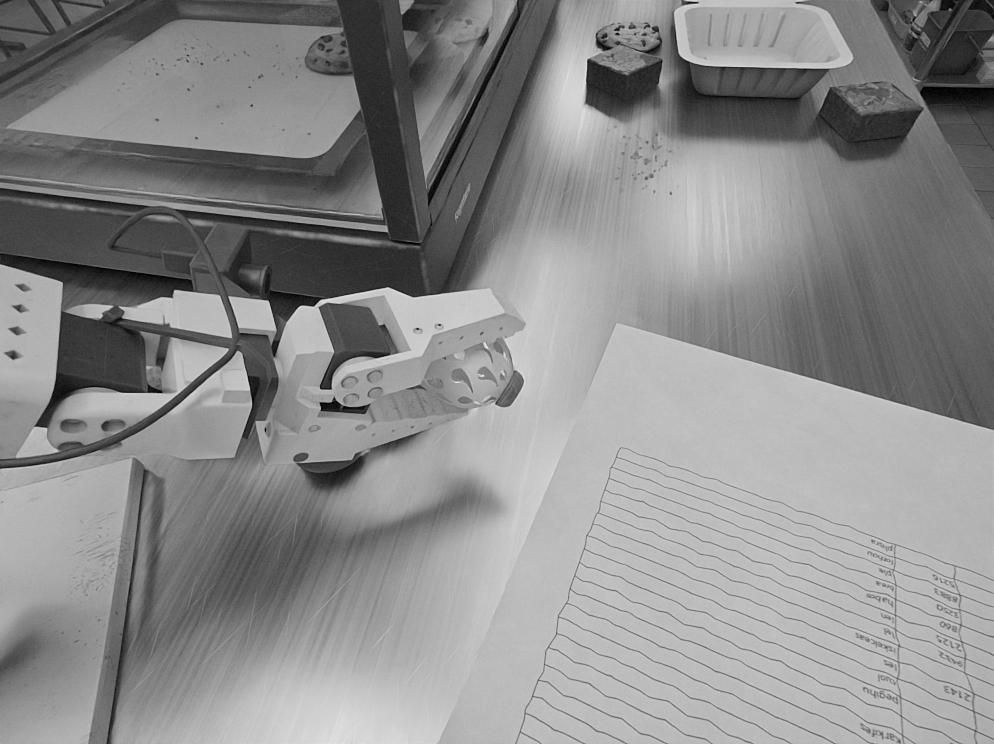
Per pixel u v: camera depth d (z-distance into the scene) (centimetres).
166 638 27.2
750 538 29.0
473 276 43.1
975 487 30.3
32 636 26.4
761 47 65.7
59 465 33.8
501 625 26.9
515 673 25.5
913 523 29.2
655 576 28.0
